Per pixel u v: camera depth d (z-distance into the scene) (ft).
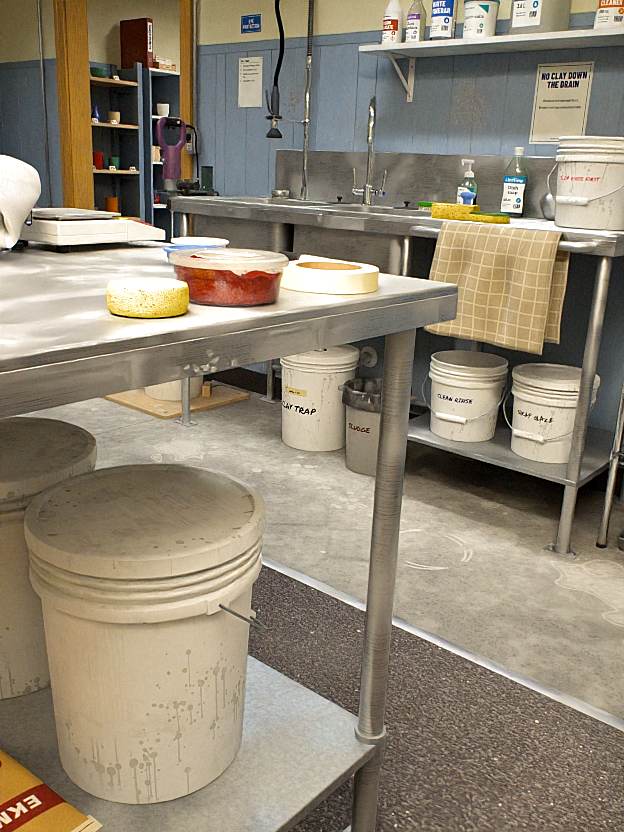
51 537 3.124
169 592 3.078
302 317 2.557
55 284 2.802
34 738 3.777
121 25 16.979
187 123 12.120
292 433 9.968
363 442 9.101
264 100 11.148
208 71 11.722
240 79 11.343
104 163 17.592
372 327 2.870
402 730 5.044
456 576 7.001
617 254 6.609
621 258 8.439
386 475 3.447
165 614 3.085
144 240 4.041
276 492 8.626
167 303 2.263
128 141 17.511
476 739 4.994
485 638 6.084
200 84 11.878
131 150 17.506
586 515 8.397
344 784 4.580
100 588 3.064
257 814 3.394
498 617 6.381
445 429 8.249
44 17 13.976
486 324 7.158
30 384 1.856
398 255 8.128
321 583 6.767
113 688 3.216
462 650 5.903
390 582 3.607
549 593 6.786
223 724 3.510
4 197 3.236
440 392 8.190
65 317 2.236
